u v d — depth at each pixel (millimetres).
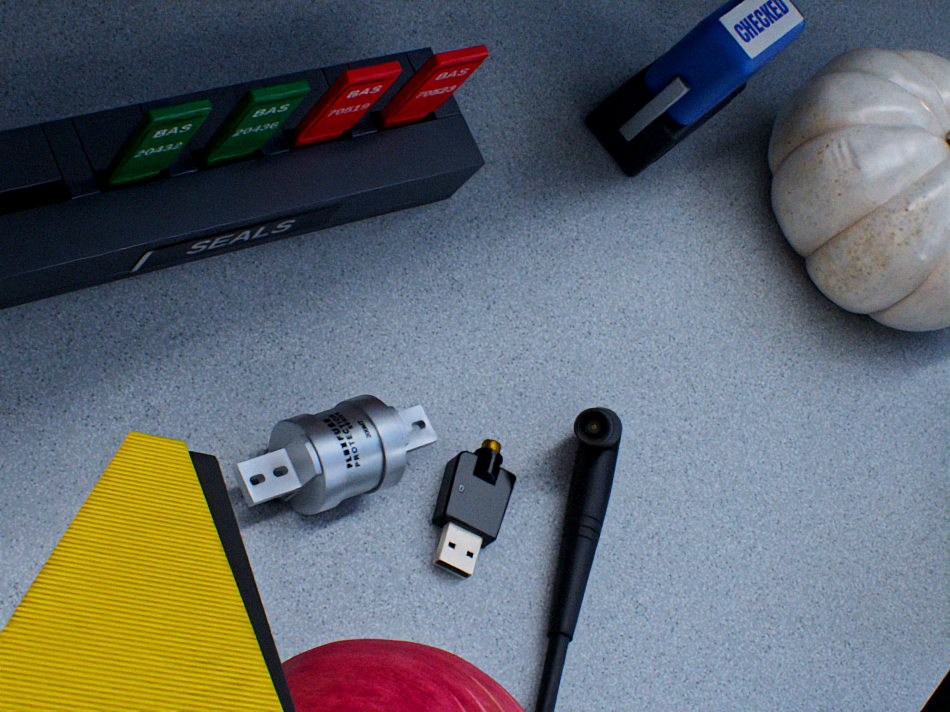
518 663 639
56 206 594
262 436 628
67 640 87
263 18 689
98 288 620
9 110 629
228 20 682
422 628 628
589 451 670
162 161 604
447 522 640
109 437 603
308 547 620
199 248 628
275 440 617
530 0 750
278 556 614
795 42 810
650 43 771
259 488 601
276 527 618
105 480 100
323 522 626
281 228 645
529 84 734
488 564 648
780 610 696
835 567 715
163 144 591
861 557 723
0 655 84
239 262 648
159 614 92
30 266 582
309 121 632
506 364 682
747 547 700
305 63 690
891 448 750
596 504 661
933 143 721
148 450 104
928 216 712
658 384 709
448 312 679
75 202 597
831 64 753
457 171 671
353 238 672
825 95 733
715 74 691
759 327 741
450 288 683
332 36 700
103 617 90
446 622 633
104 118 613
